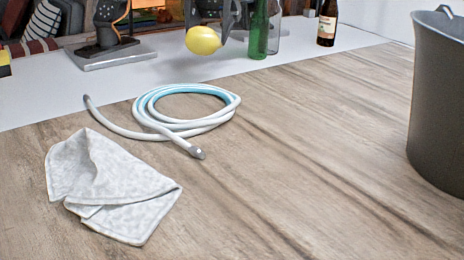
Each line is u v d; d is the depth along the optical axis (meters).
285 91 0.836
